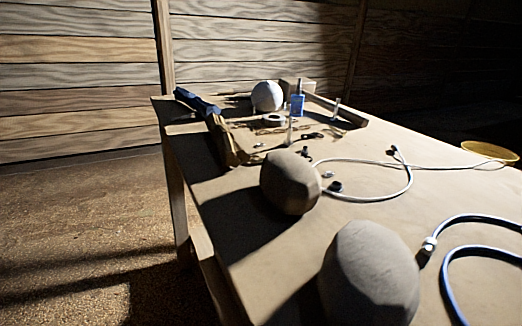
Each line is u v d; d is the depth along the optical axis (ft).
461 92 13.914
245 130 2.118
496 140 9.745
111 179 6.157
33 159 6.822
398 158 1.767
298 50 8.498
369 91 10.780
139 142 7.490
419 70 11.617
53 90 6.093
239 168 1.542
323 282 0.723
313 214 1.186
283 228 1.093
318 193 1.097
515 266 0.964
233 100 2.959
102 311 3.358
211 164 1.571
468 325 0.740
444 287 0.857
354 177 1.507
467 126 11.136
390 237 0.799
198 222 4.954
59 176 6.171
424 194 1.377
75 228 4.665
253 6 7.279
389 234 0.815
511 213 1.260
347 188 1.397
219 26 7.111
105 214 5.038
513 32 13.664
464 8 11.234
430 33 10.910
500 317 0.784
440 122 11.471
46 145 6.504
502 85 15.588
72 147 6.780
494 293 0.858
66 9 5.592
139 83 6.839
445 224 1.140
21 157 6.377
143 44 6.502
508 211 1.274
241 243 1.007
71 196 5.499
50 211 5.043
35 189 5.663
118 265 4.000
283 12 7.732
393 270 0.682
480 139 9.764
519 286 0.886
